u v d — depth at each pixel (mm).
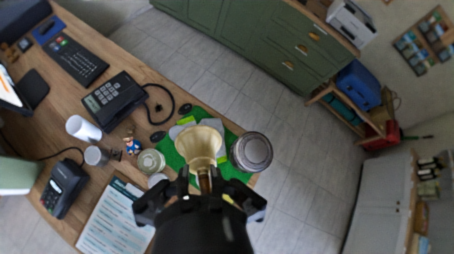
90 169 424
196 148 234
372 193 1293
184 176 187
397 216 905
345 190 1515
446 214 656
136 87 512
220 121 606
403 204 914
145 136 521
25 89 405
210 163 230
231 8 1283
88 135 400
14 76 405
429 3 629
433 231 685
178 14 1600
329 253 1199
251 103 1581
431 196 794
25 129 373
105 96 489
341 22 936
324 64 1261
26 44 451
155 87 595
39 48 487
